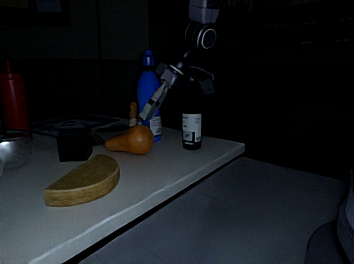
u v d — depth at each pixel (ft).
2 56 5.811
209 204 1.173
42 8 5.589
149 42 6.496
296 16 6.507
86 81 6.138
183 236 0.941
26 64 5.905
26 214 0.982
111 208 1.032
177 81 1.631
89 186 1.056
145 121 1.949
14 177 1.322
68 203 1.026
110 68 6.111
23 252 0.778
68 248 0.834
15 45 5.775
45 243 0.818
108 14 5.786
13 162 1.391
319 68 7.155
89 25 5.810
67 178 1.107
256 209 1.132
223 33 7.897
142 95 1.897
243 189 1.326
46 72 5.994
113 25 5.859
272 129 8.084
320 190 1.322
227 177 1.477
